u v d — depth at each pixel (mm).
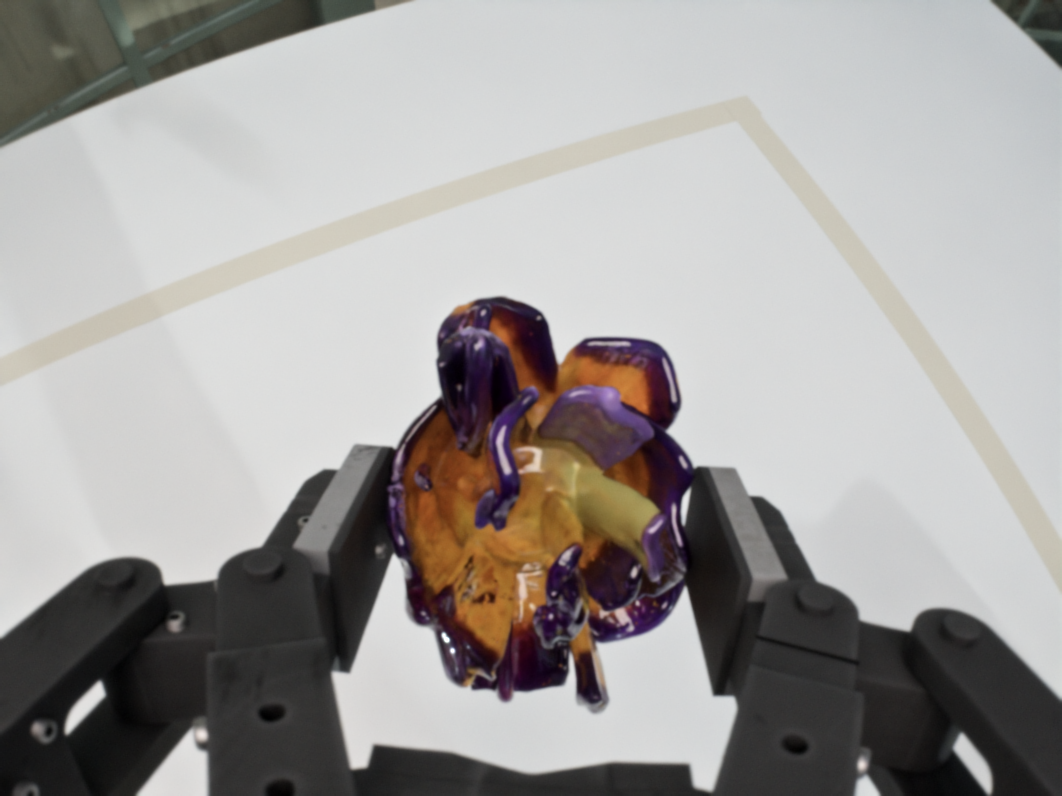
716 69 574
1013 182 545
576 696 117
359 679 361
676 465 122
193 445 411
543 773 65
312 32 573
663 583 130
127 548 382
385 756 65
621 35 586
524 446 131
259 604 82
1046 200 540
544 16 592
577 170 514
